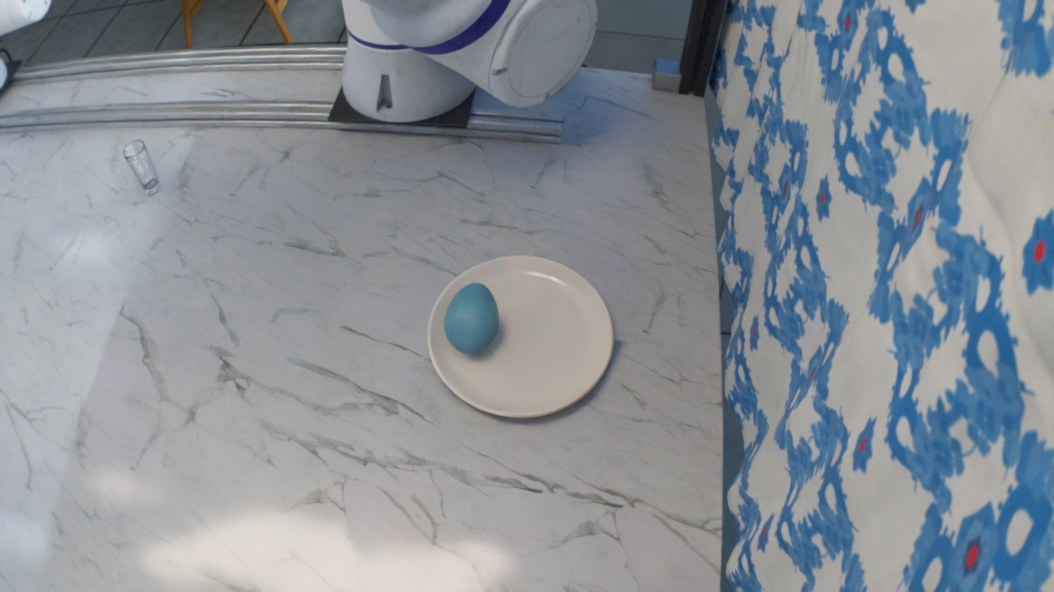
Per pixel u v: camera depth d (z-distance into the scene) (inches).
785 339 24.20
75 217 35.78
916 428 13.23
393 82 35.61
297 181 36.90
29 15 36.04
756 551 22.90
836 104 19.85
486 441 29.23
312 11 97.66
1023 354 9.73
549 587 25.94
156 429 28.97
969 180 11.63
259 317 32.28
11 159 38.86
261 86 41.38
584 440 29.30
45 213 36.02
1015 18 10.09
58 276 33.48
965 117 12.55
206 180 37.06
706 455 28.91
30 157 38.83
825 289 20.89
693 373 31.01
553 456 28.91
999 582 9.06
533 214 35.70
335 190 36.52
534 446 29.14
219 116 38.64
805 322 22.56
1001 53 10.78
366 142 38.45
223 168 37.53
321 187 36.65
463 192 36.45
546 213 35.75
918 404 13.20
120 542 25.95
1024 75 9.39
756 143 28.55
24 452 27.80
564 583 26.03
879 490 15.01
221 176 37.20
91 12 103.18
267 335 31.76
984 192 11.20
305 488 27.88
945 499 12.30
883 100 15.85
